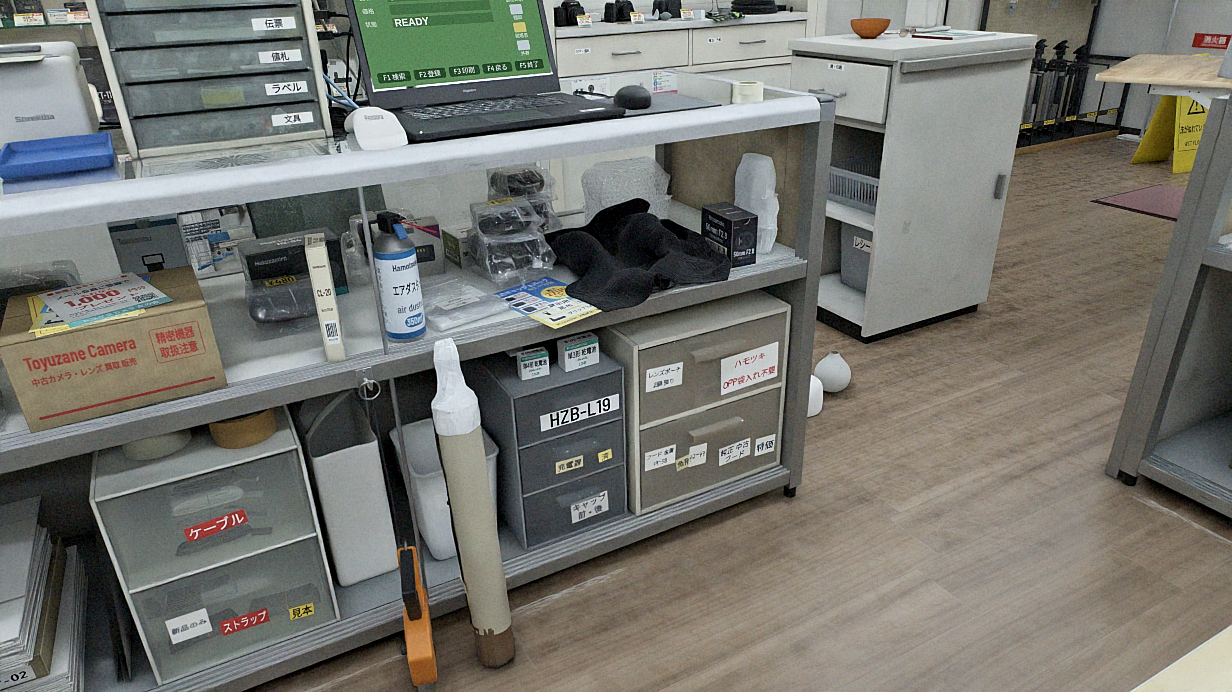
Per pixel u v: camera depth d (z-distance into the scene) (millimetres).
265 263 1449
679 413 1679
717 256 1627
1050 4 5163
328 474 1449
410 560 1358
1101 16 5394
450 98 1471
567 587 1662
